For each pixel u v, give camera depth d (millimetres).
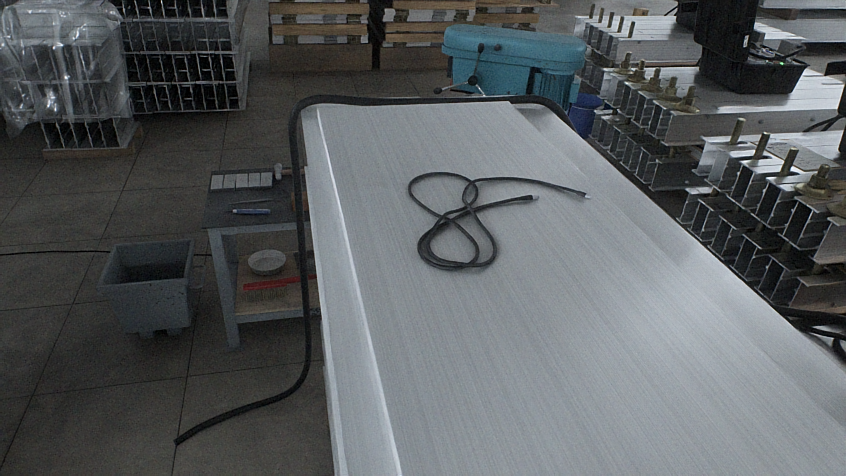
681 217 2997
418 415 635
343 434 639
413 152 1219
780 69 3313
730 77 3429
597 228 991
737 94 3391
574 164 1266
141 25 3700
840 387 736
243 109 4107
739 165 2660
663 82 3523
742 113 3134
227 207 1999
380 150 1220
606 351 735
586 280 862
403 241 928
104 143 3447
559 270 880
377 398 684
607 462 595
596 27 4757
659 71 3329
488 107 1473
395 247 912
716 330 780
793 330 826
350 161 1168
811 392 726
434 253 903
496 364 706
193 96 4019
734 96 3356
